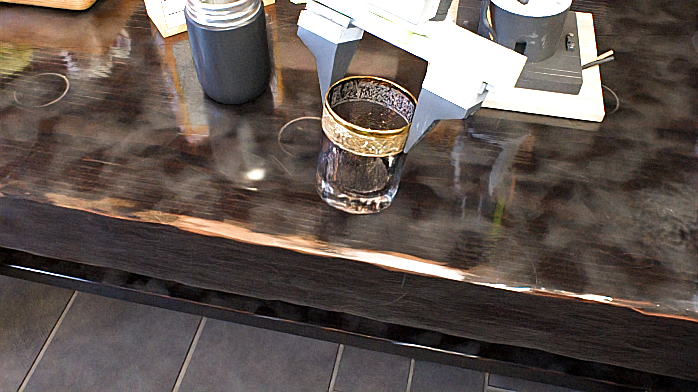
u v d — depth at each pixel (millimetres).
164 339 1322
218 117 676
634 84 721
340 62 506
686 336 545
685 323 534
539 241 573
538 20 656
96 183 613
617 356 591
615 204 602
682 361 575
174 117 676
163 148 645
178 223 586
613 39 778
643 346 569
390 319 626
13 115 676
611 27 794
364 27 485
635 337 566
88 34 773
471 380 1270
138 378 1265
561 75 685
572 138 661
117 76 720
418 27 437
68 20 792
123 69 729
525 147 652
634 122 679
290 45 761
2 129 662
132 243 619
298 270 593
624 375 1095
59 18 795
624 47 767
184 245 607
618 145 655
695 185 620
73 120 671
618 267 555
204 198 602
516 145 653
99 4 816
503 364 1112
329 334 1162
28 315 1355
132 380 1262
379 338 1140
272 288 629
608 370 1101
